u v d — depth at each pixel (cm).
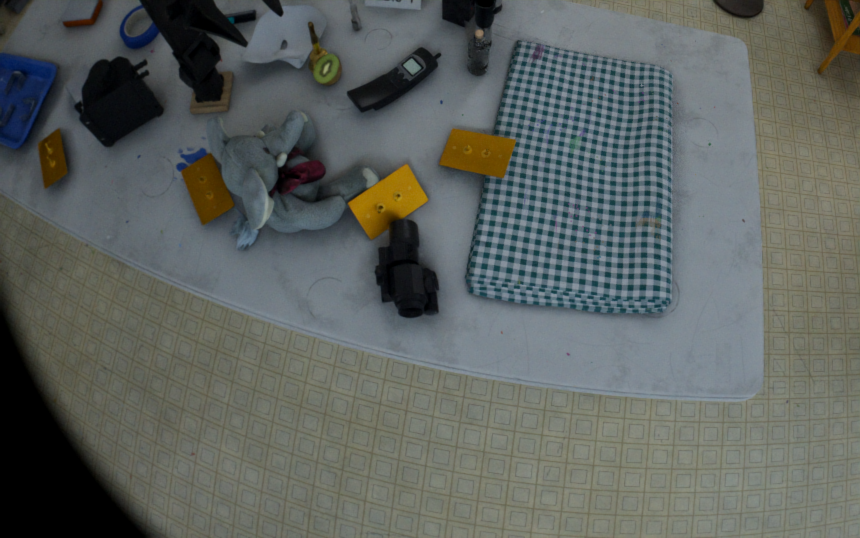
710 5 239.4
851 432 141.7
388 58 103.1
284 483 104.2
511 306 81.4
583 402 138.1
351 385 126.7
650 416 138.6
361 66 100.8
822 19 251.1
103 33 90.1
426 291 75.4
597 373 77.6
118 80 73.0
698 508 123.2
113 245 67.8
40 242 114.4
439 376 134.4
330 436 116.5
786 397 147.1
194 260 71.8
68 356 98.8
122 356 107.5
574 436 131.7
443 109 99.3
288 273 75.7
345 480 110.1
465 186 91.6
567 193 93.6
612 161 98.9
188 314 123.2
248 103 90.7
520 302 81.1
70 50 85.2
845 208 191.9
